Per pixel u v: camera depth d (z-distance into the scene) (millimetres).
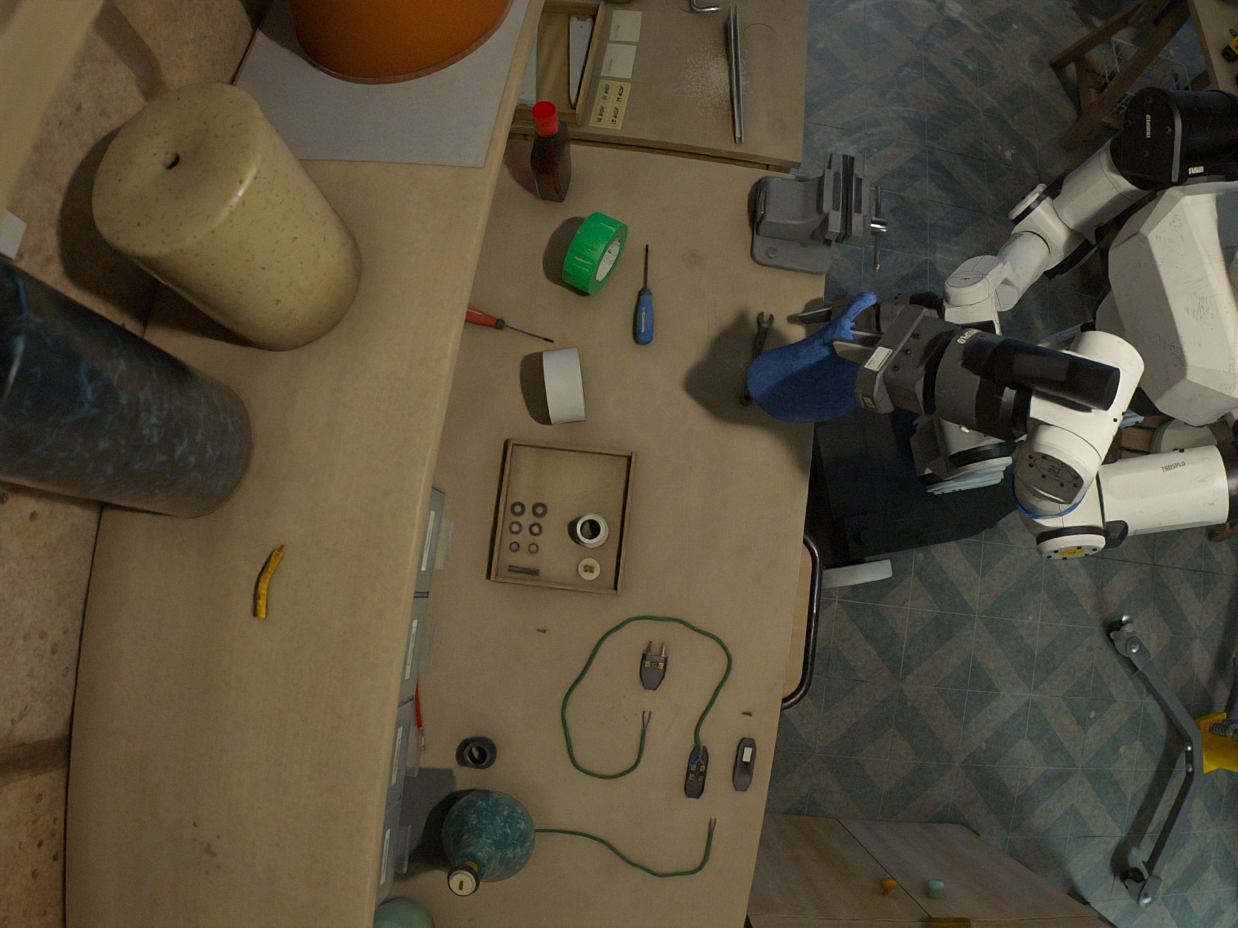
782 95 1272
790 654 1247
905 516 1777
